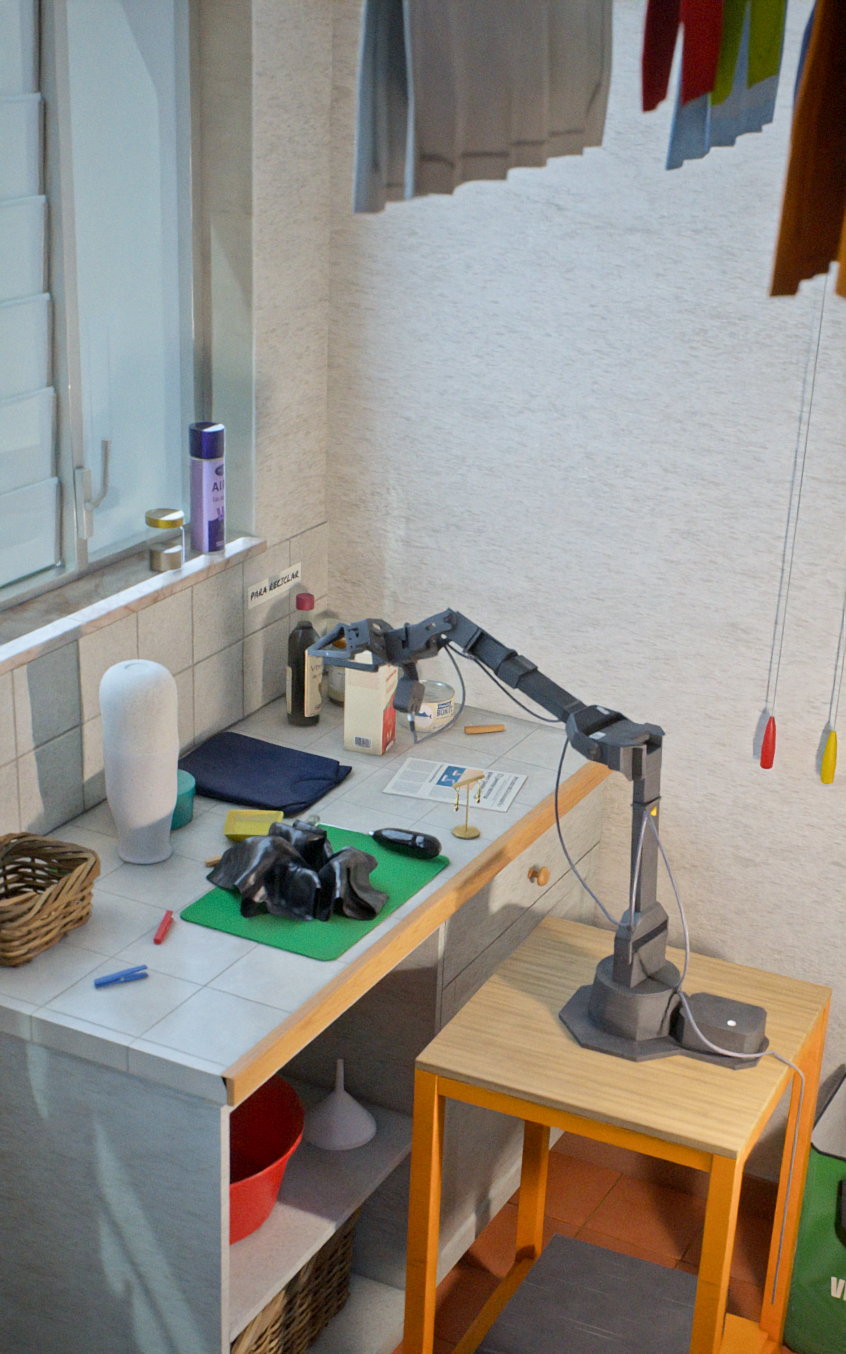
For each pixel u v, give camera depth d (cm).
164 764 291.5
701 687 345.4
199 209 321.9
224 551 332.9
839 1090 346.8
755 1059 282.2
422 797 327.6
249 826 312.2
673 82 308.6
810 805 345.6
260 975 273.1
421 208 332.7
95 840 304.8
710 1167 266.1
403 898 295.5
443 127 176.9
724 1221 268.5
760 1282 364.2
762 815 350.0
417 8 171.1
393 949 284.6
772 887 354.6
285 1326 309.3
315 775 329.8
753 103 250.9
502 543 350.2
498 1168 354.9
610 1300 317.6
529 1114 273.4
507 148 186.6
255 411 333.0
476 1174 345.2
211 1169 258.1
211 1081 251.3
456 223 331.2
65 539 312.9
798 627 334.1
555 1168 390.3
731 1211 267.6
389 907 292.7
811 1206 333.4
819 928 354.0
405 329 342.1
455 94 175.9
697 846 357.5
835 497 323.1
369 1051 319.2
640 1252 369.1
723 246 315.0
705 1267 272.6
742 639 338.9
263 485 340.5
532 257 328.2
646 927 281.7
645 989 282.8
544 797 332.3
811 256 160.5
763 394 321.5
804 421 320.4
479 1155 344.4
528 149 193.9
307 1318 315.8
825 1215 332.9
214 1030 259.7
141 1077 256.9
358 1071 321.7
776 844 351.1
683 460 331.1
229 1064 252.9
